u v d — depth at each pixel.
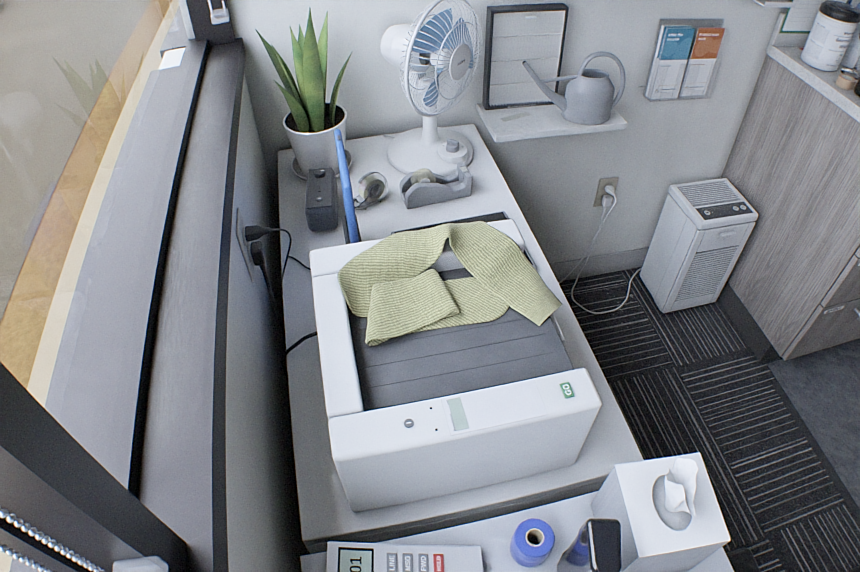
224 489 0.512
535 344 0.769
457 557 0.658
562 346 0.765
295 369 0.928
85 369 0.612
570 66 1.400
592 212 1.814
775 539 1.338
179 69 1.034
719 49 1.435
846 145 1.256
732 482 1.466
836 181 1.313
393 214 1.199
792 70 1.378
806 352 1.628
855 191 1.255
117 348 0.561
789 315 1.579
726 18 1.364
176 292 0.640
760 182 1.619
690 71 1.445
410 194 1.180
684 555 0.577
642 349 1.811
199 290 0.642
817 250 1.424
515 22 1.243
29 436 0.251
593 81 1.278
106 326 0.658
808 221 1.442
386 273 0.837
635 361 1.779
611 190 1.712
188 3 1.069
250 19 1.149
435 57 1.130
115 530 0.320
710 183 1.734
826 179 1.347
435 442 0.638
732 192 1.693
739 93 1.563
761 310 1.711
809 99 1.348
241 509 0.600
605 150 1.632
